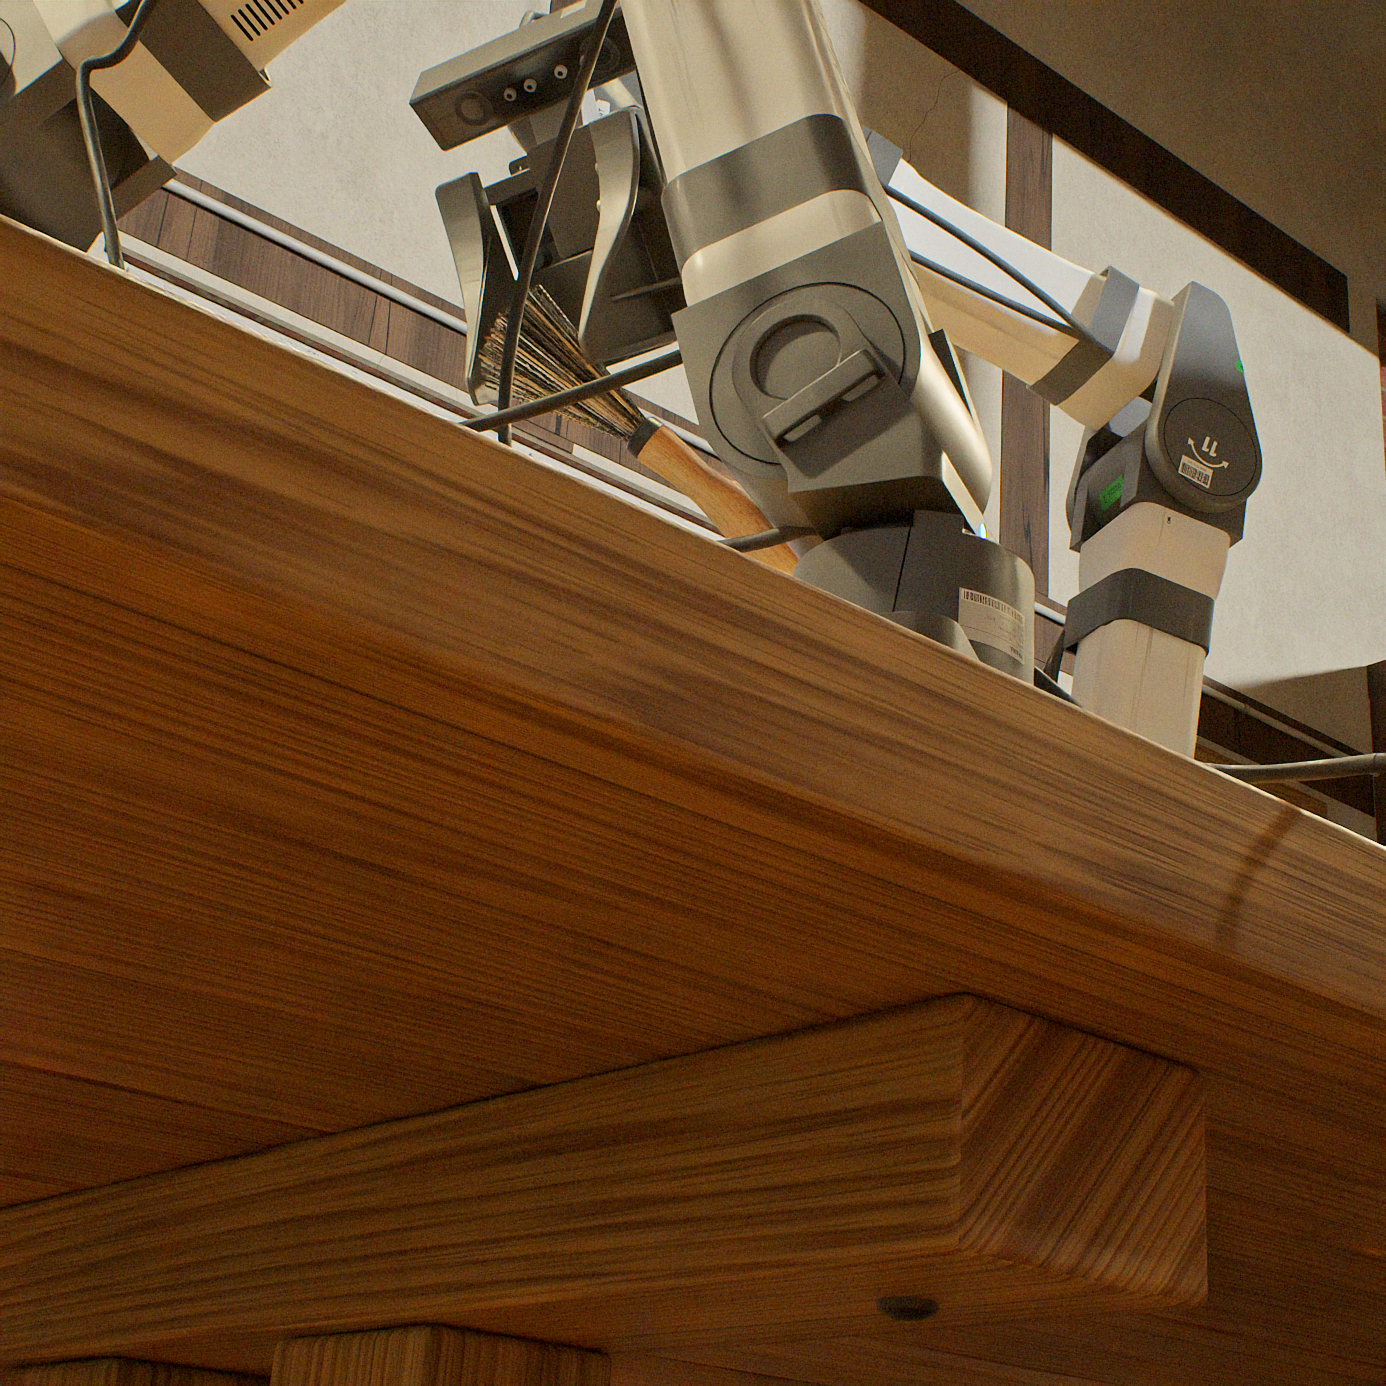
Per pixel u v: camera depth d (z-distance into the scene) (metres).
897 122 4.352
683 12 0.656
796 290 0.589
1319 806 4.666
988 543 0.555
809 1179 0.533
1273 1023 0.525
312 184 3.346
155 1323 0.756
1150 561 1.097
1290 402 5.064
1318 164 5.438
